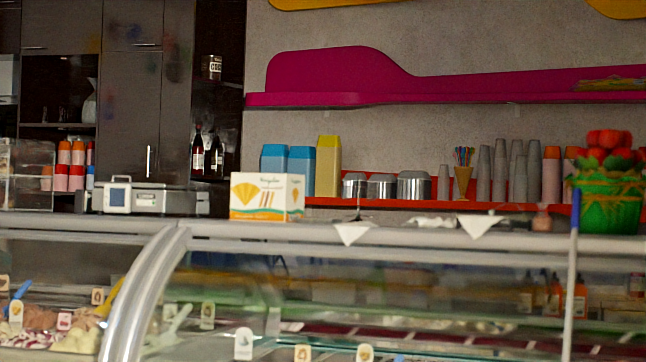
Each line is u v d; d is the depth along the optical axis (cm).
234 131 826.1
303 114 808.7
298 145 809.4
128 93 791.1
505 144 753.4
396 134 782.1
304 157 785.1
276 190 497.7
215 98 832.8
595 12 734.0
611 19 730.1
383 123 785.9
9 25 830.8
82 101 876.9
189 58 773.8
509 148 752.3
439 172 769.8
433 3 775.1
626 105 724.9
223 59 831.4
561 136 739.7
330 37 802.8
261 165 798.2
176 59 777.6
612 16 720.6
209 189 829.5
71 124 807.9
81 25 807.4
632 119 723.2
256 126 822.3
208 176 791.3
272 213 498.1
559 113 740.7
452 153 739.8
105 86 798.3
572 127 737.2
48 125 815.3
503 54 755.8
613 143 451.8
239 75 826.1
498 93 731.4
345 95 754.8
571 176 456.4
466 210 761.9
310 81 802.2
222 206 827.9
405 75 775.9
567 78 734.6
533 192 740.5
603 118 730.0
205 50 822.3
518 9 753.0
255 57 824.3
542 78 740.7
